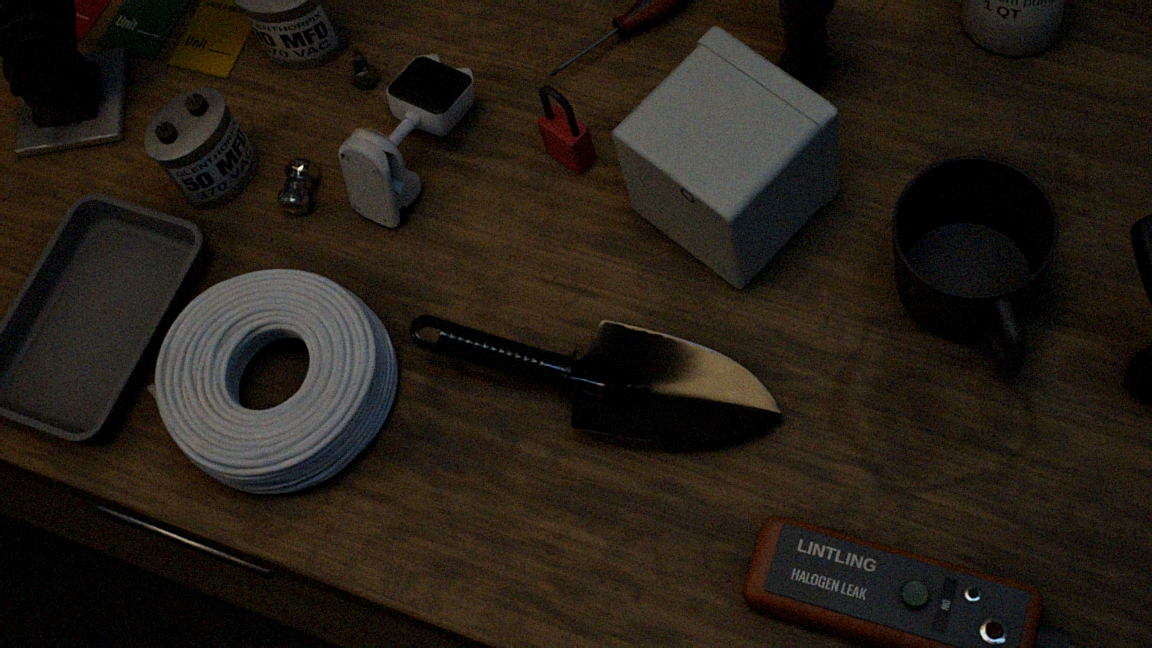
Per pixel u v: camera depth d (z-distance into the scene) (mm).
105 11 1326
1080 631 974
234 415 1070
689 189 1027
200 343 1099
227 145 1174
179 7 1313
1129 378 1034
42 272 1183
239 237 1201
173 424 1068
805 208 1106
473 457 1089
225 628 2011
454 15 1268
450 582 1050
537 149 1197
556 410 1096
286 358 1147
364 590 1056
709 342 1102
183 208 1221
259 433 1060
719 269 1109
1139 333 1058
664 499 1054
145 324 1173
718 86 1057
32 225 1235
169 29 1304
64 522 1891
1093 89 1149
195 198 1199
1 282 1215
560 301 1134
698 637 1008
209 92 1165
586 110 1207
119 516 1231
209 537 1092
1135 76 1149
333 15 1238
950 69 1175
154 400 1147
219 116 1154
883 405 1061
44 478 1142
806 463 1051
